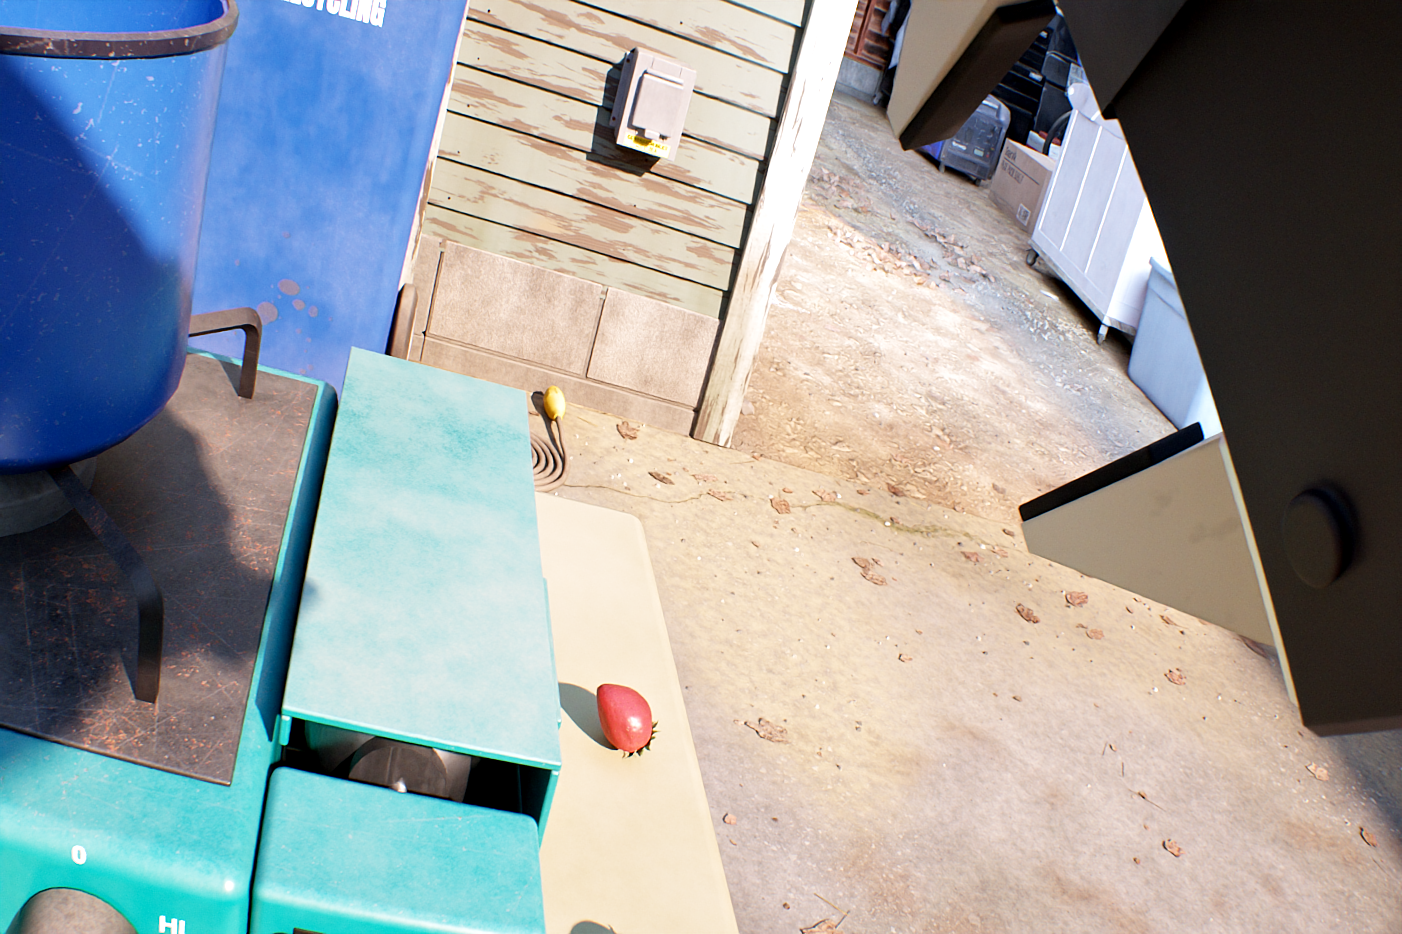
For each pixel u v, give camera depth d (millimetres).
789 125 2477
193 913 266
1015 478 3263
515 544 414
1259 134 73
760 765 1798
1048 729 2174
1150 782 2129
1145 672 2522
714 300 2633
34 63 255
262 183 1817
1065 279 5537
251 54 1725
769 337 3521
